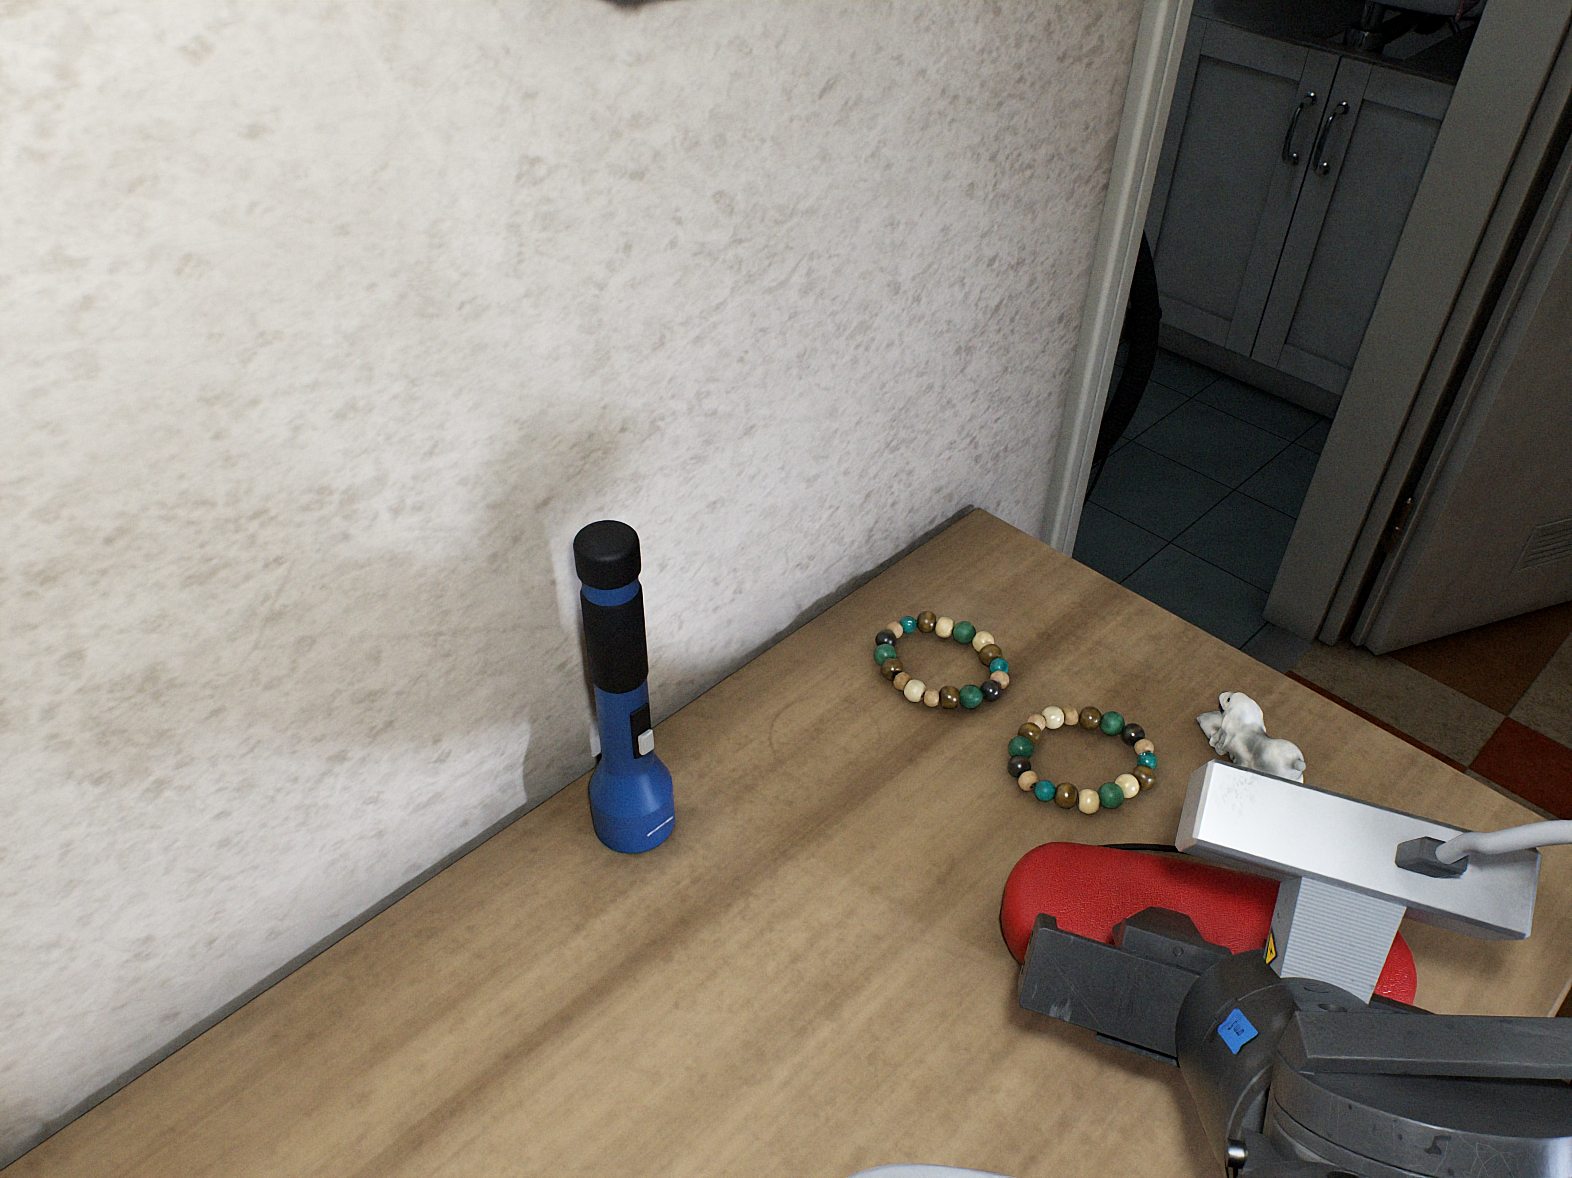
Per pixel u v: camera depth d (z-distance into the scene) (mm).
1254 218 2092
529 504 480
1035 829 563
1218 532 1952
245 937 482
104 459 350
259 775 447
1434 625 1735
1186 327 2274
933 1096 467
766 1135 454
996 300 659
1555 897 540
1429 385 1481
